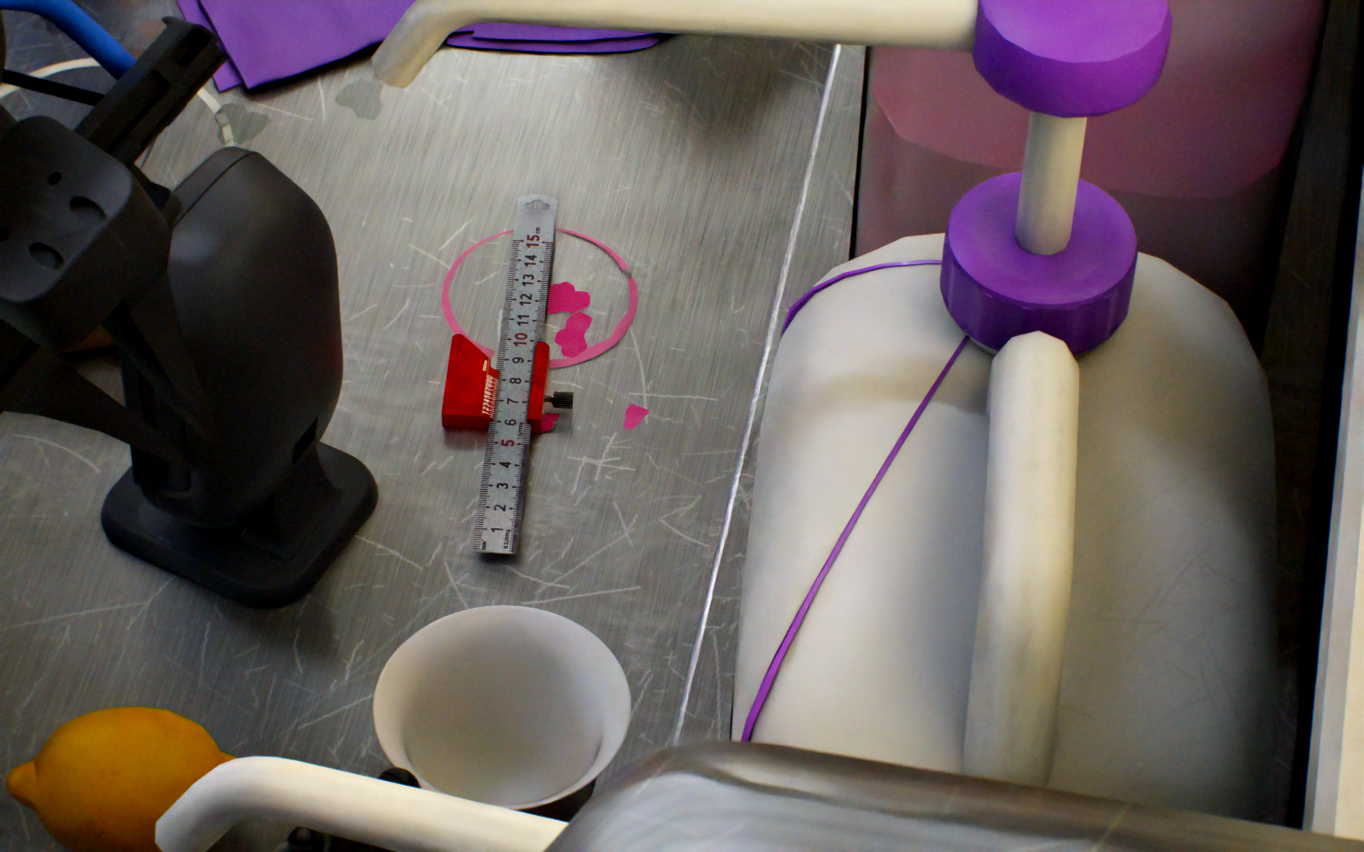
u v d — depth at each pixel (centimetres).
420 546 130.9
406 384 135.9
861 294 99.1
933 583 92.6
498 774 122.5
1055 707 89.6
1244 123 110.4
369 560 130.4
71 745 119.0
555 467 133.4
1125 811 33.4
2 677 126.6
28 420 134.4
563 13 91.5
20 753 124.5
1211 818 33.4
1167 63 109.1
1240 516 95.0
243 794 75.7
